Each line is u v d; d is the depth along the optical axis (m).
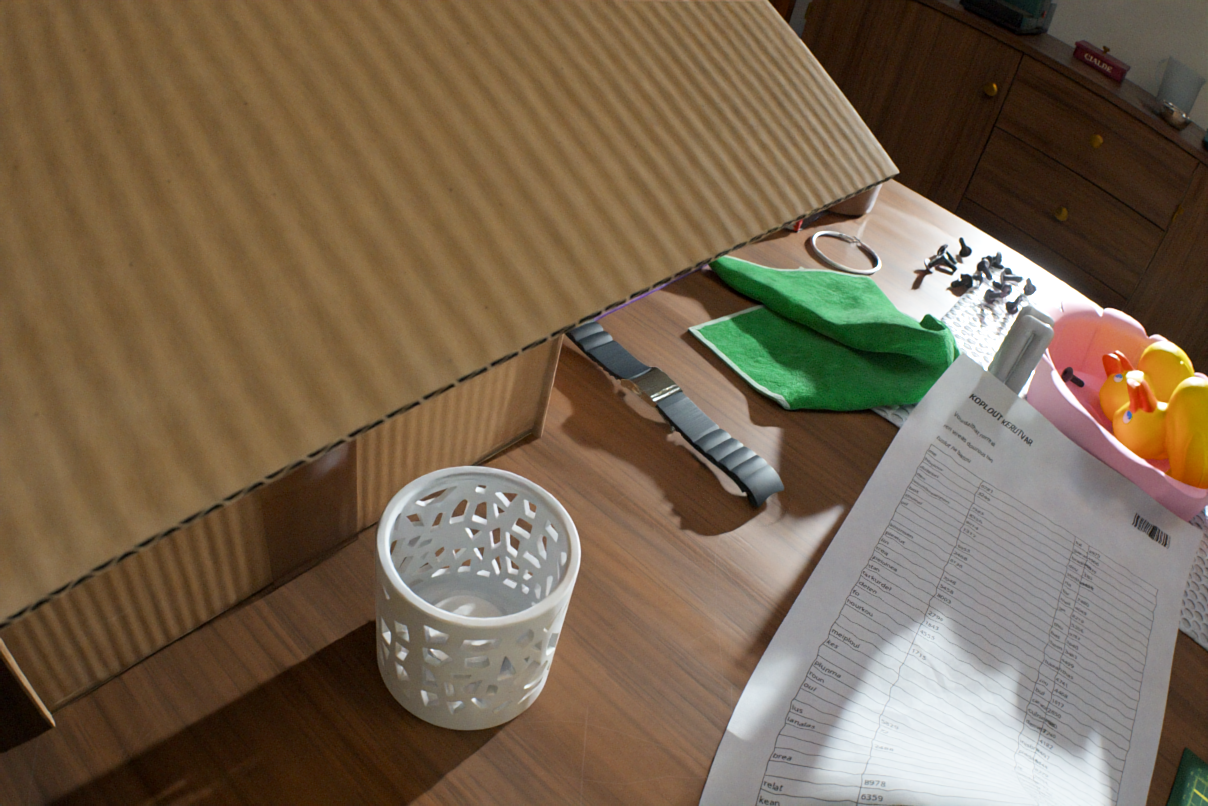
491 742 0.329
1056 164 1.707
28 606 0.093
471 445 0.419
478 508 0.420
